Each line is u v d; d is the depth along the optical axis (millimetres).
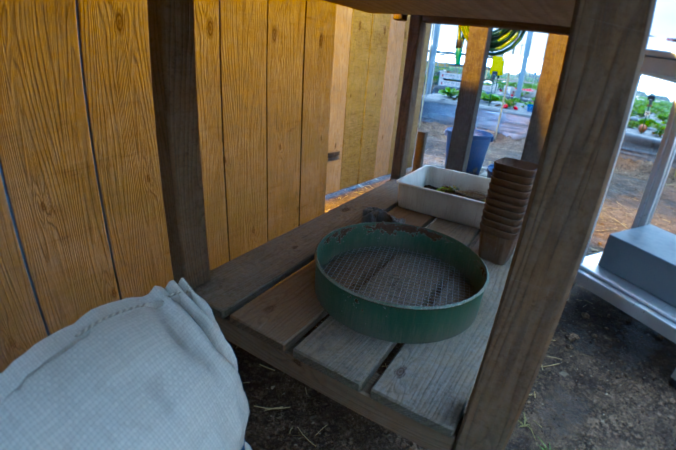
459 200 1092
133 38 635
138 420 269
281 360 629
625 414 750
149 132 719
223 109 860
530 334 387
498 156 3014
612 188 2460
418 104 2198
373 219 1032
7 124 504
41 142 555
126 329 317
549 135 322
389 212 1160
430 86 5345
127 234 737
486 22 1157
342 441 670
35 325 615
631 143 3118
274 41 935
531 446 680
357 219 1090
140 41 648
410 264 873
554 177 330
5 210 533
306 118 1133
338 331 642
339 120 1684
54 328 648
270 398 744
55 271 627
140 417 271
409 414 512
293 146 1118
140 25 639
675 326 818
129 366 294
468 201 1079
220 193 923
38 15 494
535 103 1668
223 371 353
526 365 400
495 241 887
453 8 660
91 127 620
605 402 782
